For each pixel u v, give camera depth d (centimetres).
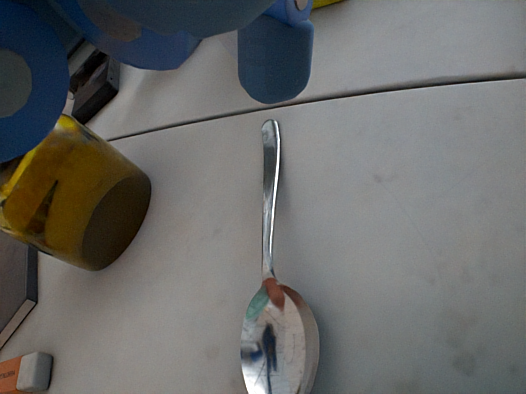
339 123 15.5
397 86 14.9
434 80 13.9
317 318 11.6
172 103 26.3
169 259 17.3
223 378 12.3
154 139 24.8
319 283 12.2
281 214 14.8
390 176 12.8
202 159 20.0
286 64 8.5
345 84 16.6
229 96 22.0
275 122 17.6
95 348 17.1
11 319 22.8
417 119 13.3
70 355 18.1
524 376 7.5
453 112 12.5
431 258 10.5
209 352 13.2
